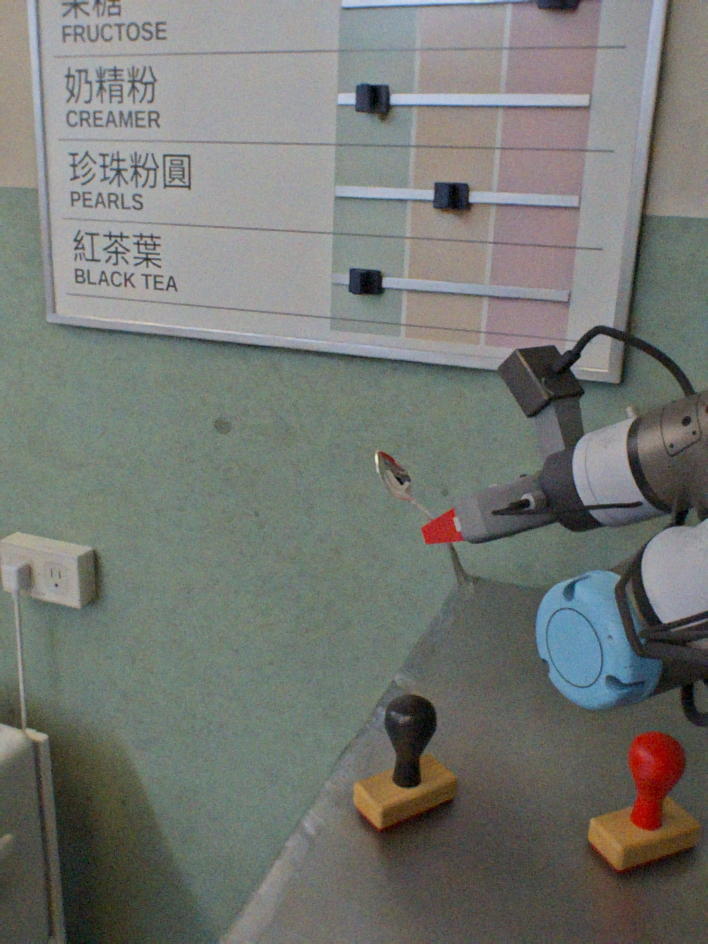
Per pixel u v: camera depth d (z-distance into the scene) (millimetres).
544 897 479
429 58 787
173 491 1033
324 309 888
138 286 959
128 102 904
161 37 872
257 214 887
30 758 1056
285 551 999
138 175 923
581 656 407
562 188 777
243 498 1000
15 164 990
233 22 842
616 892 484
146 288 956
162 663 1111
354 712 1025
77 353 1029
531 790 565
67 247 979
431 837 521
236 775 1118
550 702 664
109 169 933
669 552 389
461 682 687
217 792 1137
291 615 1020
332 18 808
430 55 786
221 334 934
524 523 569
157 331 962
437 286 836
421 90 797
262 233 890
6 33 949
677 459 491
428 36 782
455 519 592
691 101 733
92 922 1300
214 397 978
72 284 990
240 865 1158
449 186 782
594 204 770
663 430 500
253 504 998
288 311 903
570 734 625
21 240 1015
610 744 616
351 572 976
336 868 494
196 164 896
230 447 988
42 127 946
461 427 884
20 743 1043
